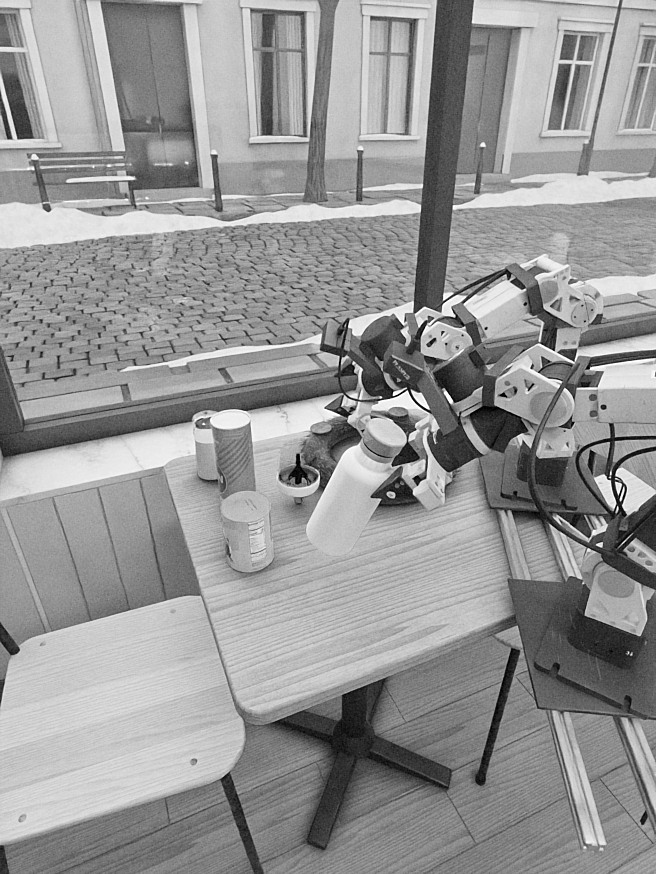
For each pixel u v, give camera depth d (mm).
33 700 981
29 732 930
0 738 921
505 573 858
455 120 1394
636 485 1541
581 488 1007
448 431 662
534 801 1262
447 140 1410
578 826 546
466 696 1491
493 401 602
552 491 984
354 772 1319
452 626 770
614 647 663
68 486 1239
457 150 1433
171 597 1506
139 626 1122
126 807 833
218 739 919
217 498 1028
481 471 1103
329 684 692
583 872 1144
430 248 1538
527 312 838
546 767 1327
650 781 571
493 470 1058
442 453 665
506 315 833
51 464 1313
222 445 913
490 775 1312
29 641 1091
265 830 1213
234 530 823
